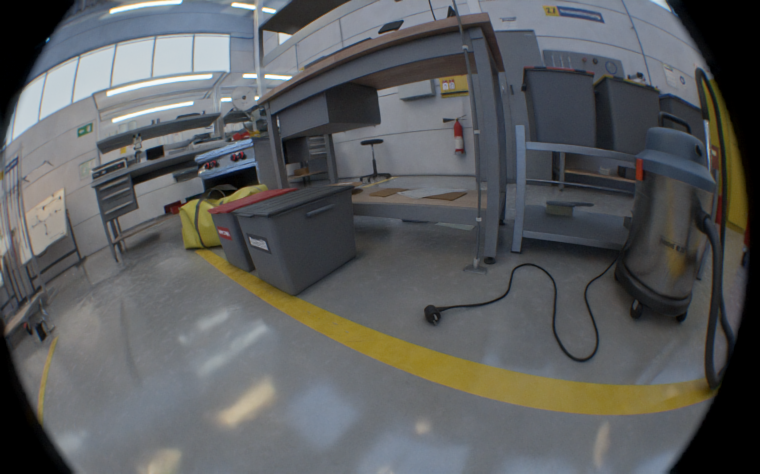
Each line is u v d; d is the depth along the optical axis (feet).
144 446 0.587
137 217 10.008
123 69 6.127
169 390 1.165
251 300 2.475
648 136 0.877
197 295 2.635
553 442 0.658
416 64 2.928
